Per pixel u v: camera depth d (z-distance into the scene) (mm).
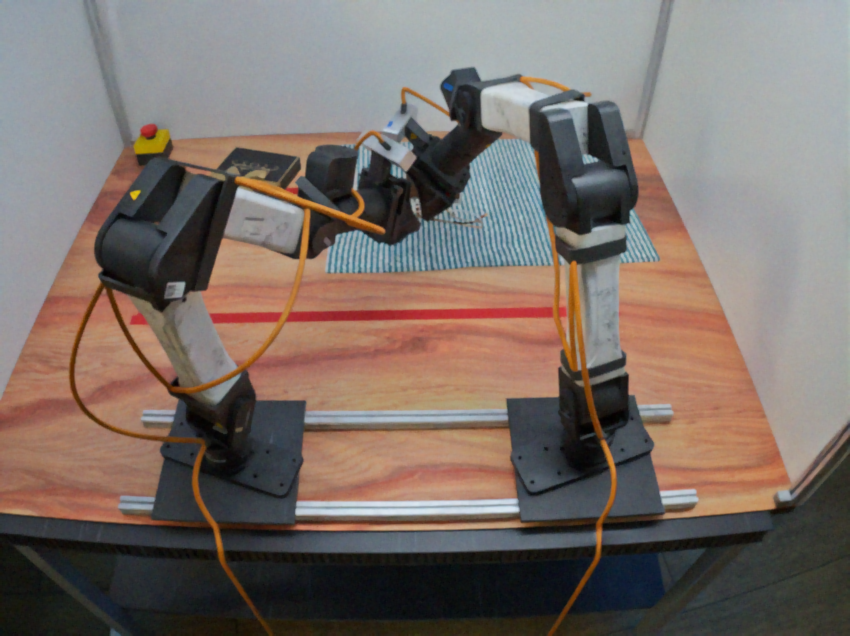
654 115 1400
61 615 1461
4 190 974
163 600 1294
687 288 1145
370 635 1473
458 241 1219
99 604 1179
